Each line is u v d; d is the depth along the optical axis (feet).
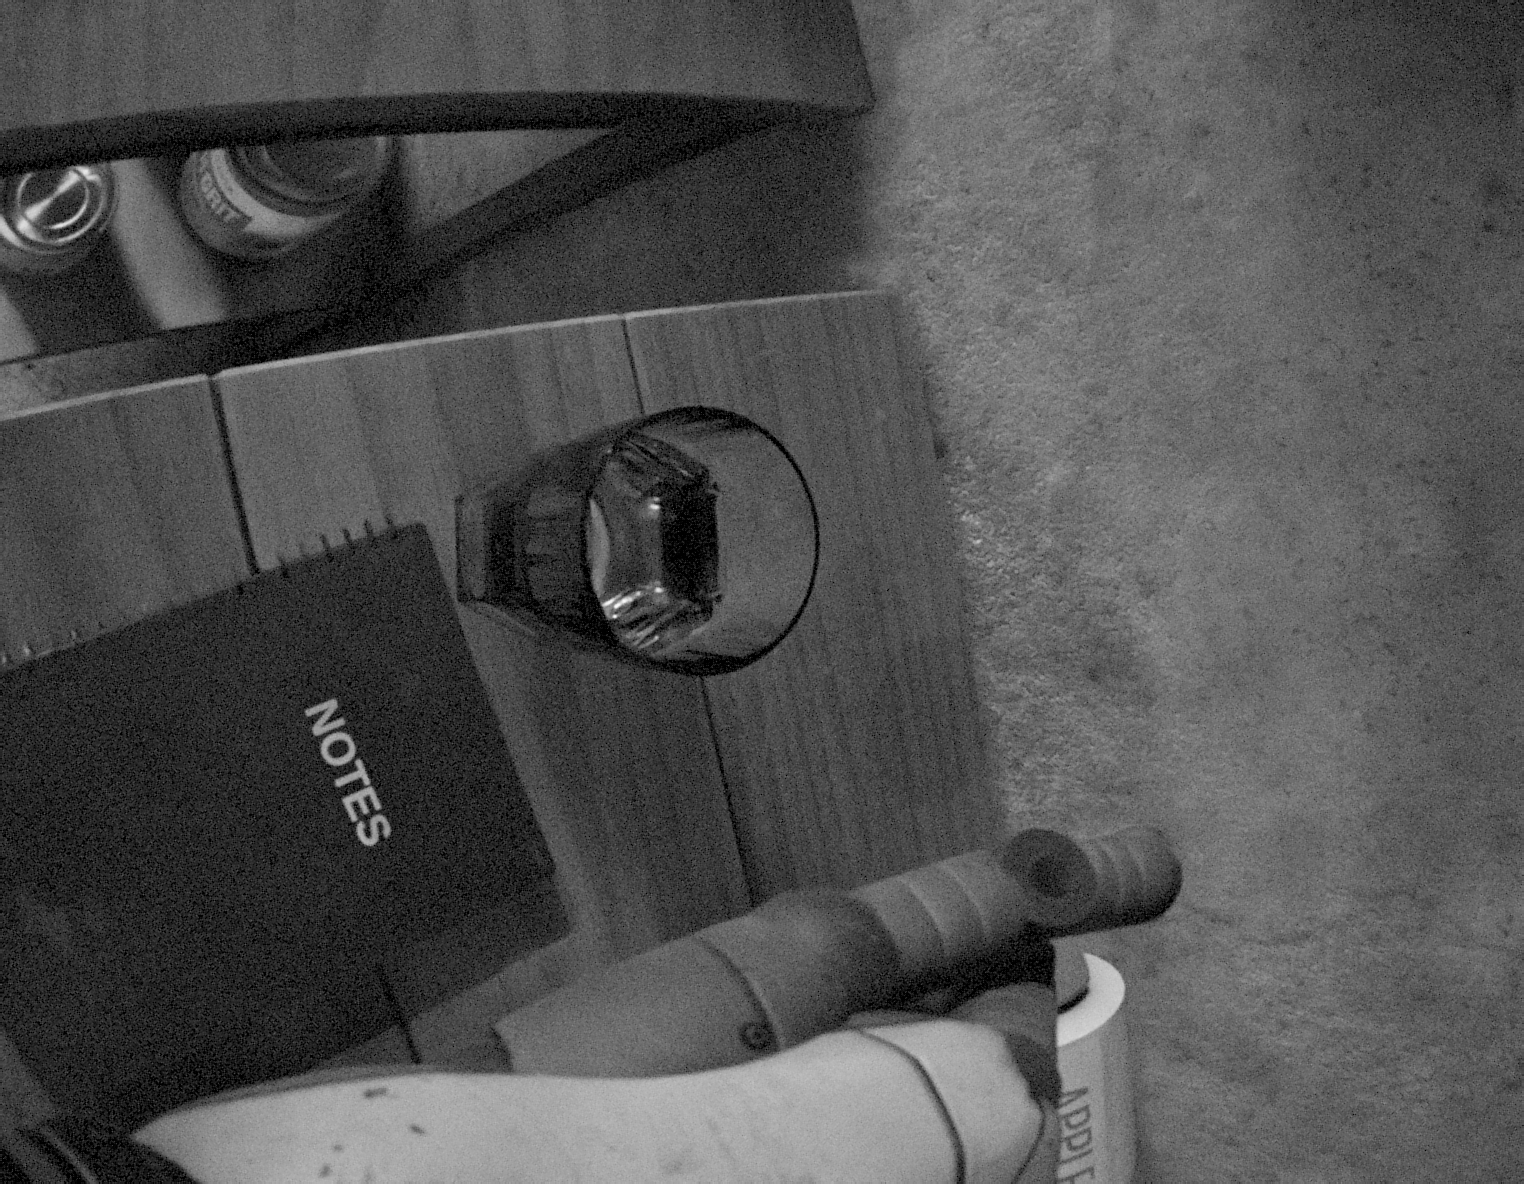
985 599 1.972
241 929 1.178
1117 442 1.701
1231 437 1.559
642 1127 0.357
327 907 1.244
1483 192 1.185
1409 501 1.386
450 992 1.379
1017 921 0.513
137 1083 1.118
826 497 1.758
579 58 1.472
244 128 1.256
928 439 1.894
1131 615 1.765
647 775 1.565
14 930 1.013
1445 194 1.224
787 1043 0.415
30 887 1.028
